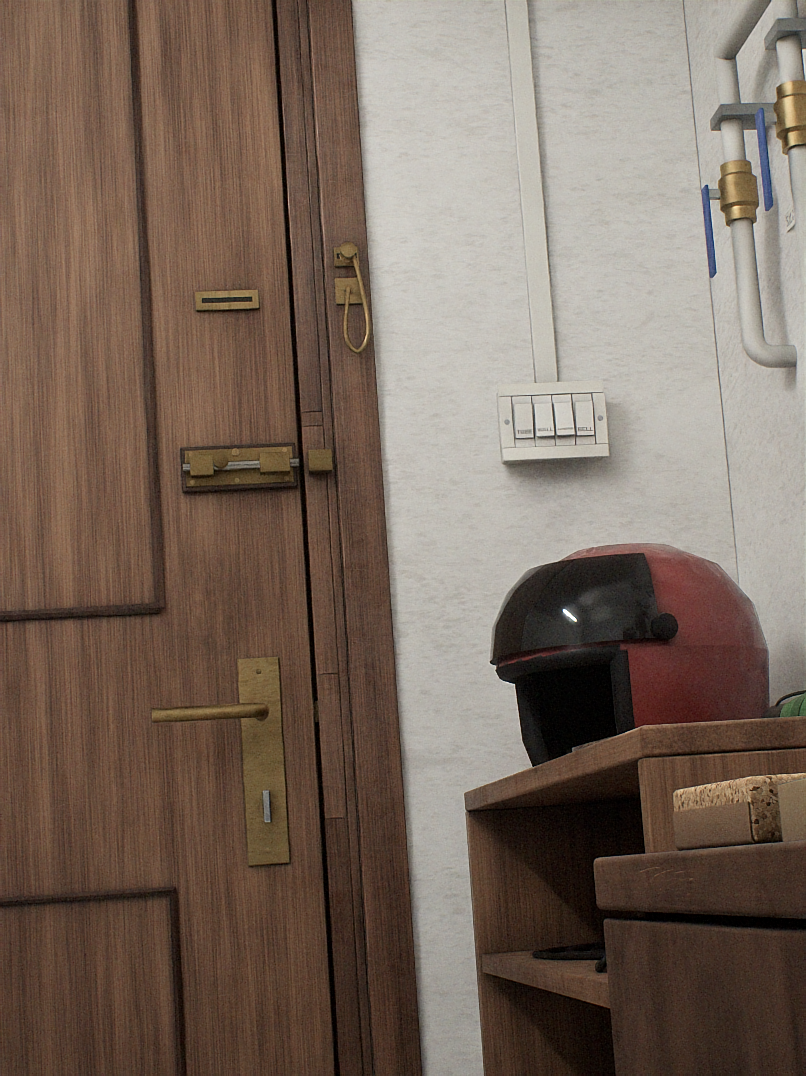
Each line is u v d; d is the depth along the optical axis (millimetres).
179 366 2202
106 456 2177
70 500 2164
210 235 2232
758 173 2070
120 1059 2068
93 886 2096
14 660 2128
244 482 2177
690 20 2305
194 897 2104
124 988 2081
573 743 2016
